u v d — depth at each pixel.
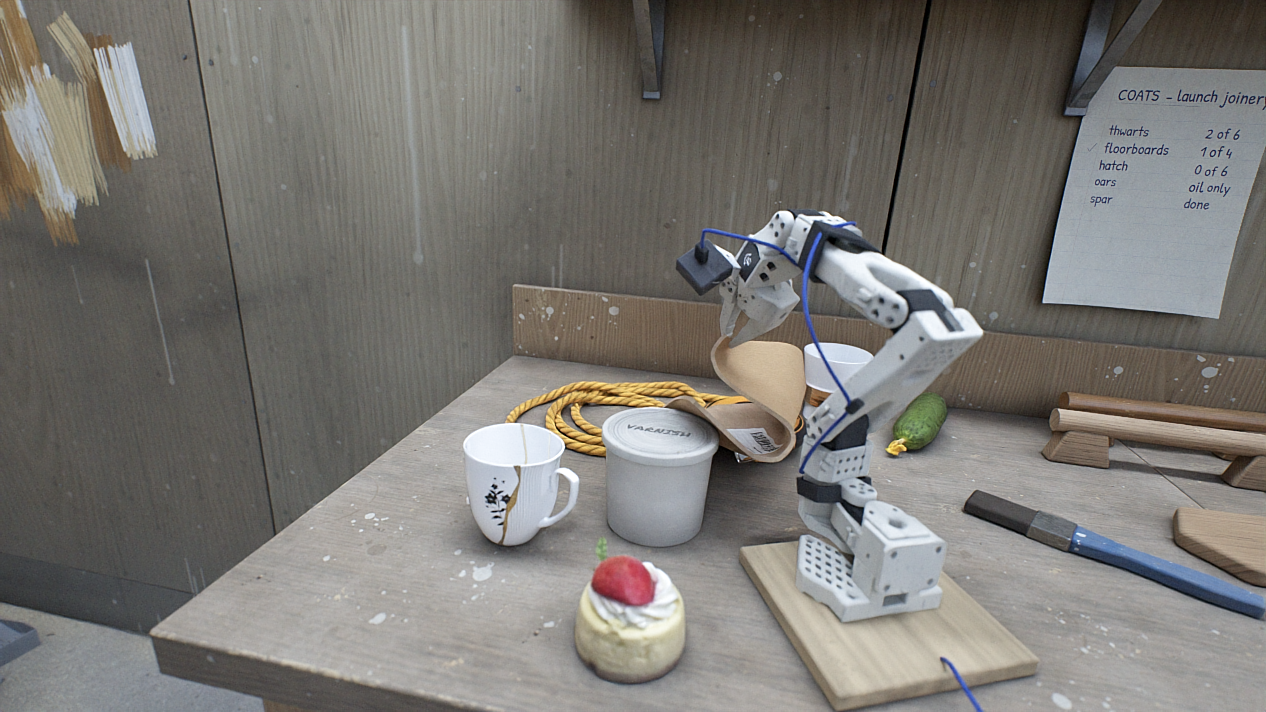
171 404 1.266
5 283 1.256
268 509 1.301
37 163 1.146
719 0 0.836
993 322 0.892
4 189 1.180
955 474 0.719
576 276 1.000
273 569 0.500
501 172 0.972
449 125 0.966
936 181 0.850
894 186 1.072
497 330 1.060
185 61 1.024
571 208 0.967
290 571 0.499
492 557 0.530
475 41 0.918
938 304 0.427
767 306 0.572
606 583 0.415
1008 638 0.450
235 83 1.018
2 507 1.478
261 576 0.492
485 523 0.523
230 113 1.036
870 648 0.433
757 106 0.867
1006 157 0.824
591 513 0.602
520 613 0.468
